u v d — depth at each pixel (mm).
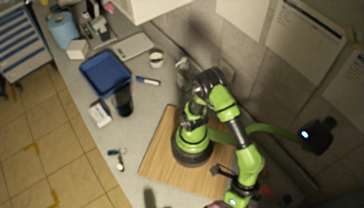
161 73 1270
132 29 1499
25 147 2041
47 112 2257
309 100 654
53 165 1934
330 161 684
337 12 437
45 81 2498
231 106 490
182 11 1018
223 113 490
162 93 1195
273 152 935
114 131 1089
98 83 1254
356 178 610
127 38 1423
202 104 617
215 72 513
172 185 923
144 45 1377
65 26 1303
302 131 556
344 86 514
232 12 746
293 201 858
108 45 1426
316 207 812
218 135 878
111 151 1033
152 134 1070
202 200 894
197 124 745
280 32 617
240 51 828
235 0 700
